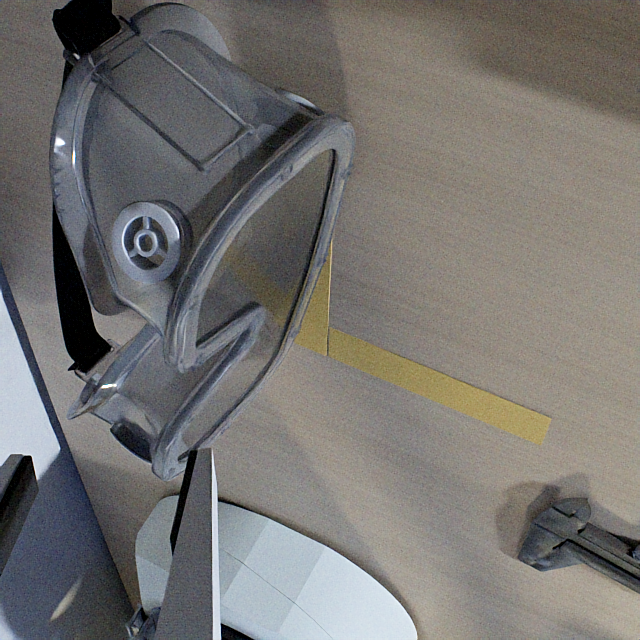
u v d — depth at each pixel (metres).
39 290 0.469
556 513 0.389
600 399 0.332
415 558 0.490
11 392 0.543
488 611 0.497
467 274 0.318
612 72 0.237
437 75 0.265
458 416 0.379
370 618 0.516
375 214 0.318
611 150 0.255
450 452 0.401
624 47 0.231
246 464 0.500
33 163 0.390
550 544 0.411
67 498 0.658
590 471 0.365
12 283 0.478
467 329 0.338
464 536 0.449
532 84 0.252
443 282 0.326
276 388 0.429
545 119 0.258
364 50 0.270
